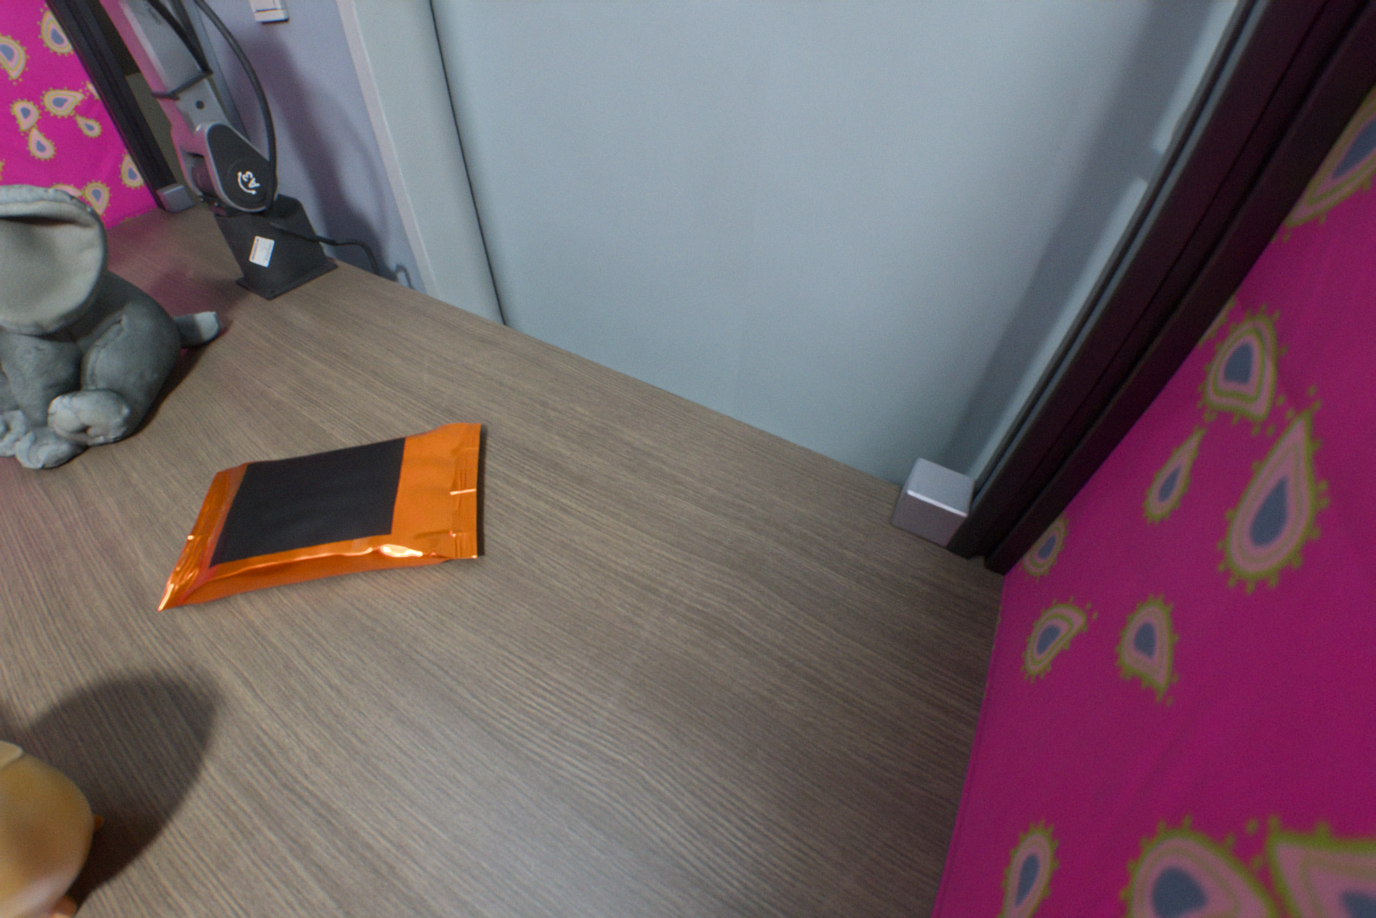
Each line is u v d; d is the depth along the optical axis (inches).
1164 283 7.27
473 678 10.21
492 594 11.58
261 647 10.29
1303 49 4.80
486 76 23.21
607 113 21.55
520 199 27.25
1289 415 4.68
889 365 22.59
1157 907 3.67
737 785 9.04
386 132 22.89
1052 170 15.08
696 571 12.23
